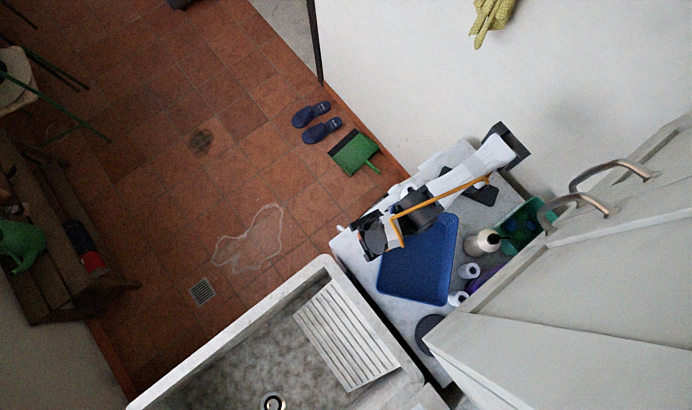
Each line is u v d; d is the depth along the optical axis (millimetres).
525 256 516
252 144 2116
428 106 1330
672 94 620
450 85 1133
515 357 276
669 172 392
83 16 2410
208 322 1843
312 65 2256
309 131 2106
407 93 1400
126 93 2235
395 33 1203
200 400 1165
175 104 2205
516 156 671
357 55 1553
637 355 186
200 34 2349
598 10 632
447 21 961
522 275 475
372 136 2040
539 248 499
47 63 1949
